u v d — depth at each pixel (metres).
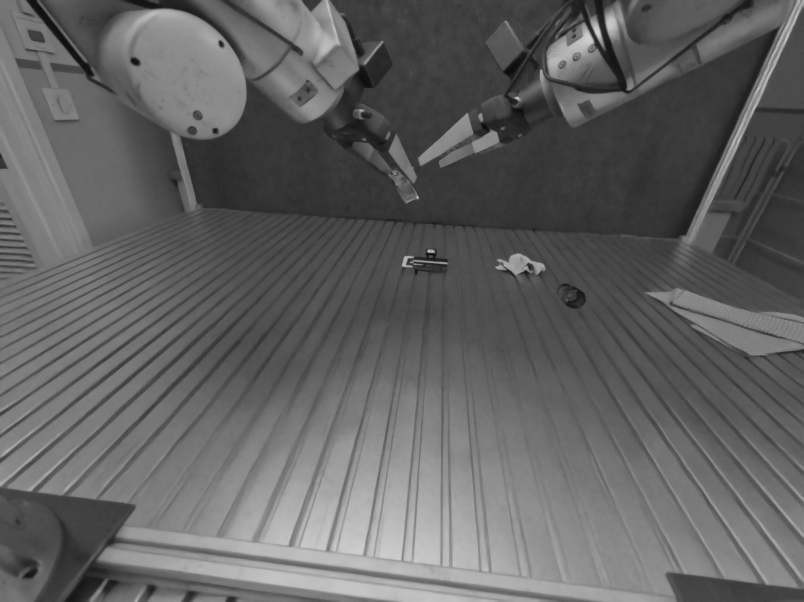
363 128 0.456
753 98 0.985
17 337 0.583
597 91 0.375
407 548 0.336
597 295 0.816
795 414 0.498
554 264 0.968
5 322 0.622
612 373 0.562
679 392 0.533
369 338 0.621
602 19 0.315
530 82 0.437
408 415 0.467
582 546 0.333
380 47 0.445
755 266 2.017
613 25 0.351
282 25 0.337
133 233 1.054
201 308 0.688
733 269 0.989
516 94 0.436
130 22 0.285
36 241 1.162
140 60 0.286
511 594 0.276
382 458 0.416
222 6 0.306
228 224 1.169
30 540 0.265
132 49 0.281
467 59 1.038
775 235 1.915
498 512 0.358
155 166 1.496
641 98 1.038
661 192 1.157
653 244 1.160
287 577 0.276
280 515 0.347
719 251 2.151
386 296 0.763
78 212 1.164
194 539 0.297
